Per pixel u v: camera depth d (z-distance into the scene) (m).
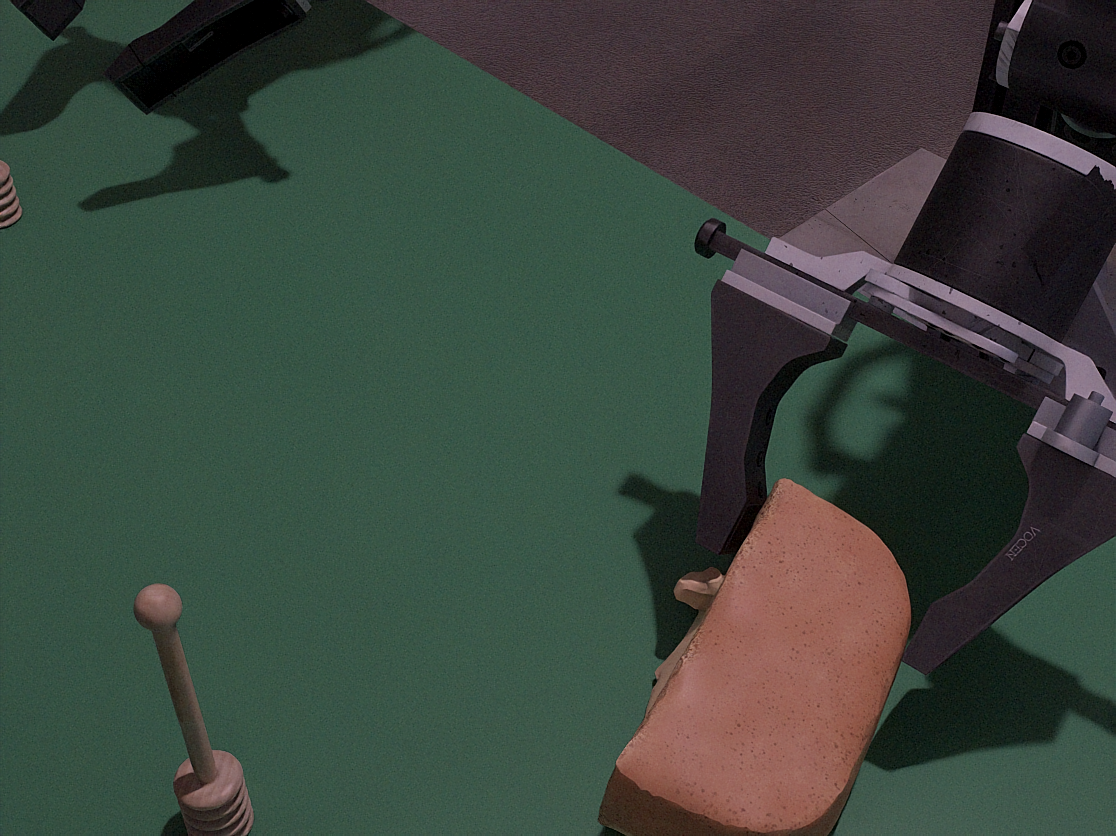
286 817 0.467
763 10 2.341
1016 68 0.451
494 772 0.479
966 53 2.242
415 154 0.735
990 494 0.566
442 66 0.796
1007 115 0.880
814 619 0.456
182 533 0.554
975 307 0.439
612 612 0.526
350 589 0.534
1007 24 0.448
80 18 0.836
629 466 0.578
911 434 0.590
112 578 0.538
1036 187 0.434
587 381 0.614
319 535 0.553
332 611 0.527
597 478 0.574
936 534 0.552
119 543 0.551
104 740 0.488
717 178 2.008
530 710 0.496
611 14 2.334
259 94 0.777
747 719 0.434
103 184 0.718
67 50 0.810
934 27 2.300
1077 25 0.433
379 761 0.482
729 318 0.483
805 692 0.442
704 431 0.592
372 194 0.711
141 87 0.667
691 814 0.418
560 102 2.148
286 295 0.656
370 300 0.653
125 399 0.607
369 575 0.539
